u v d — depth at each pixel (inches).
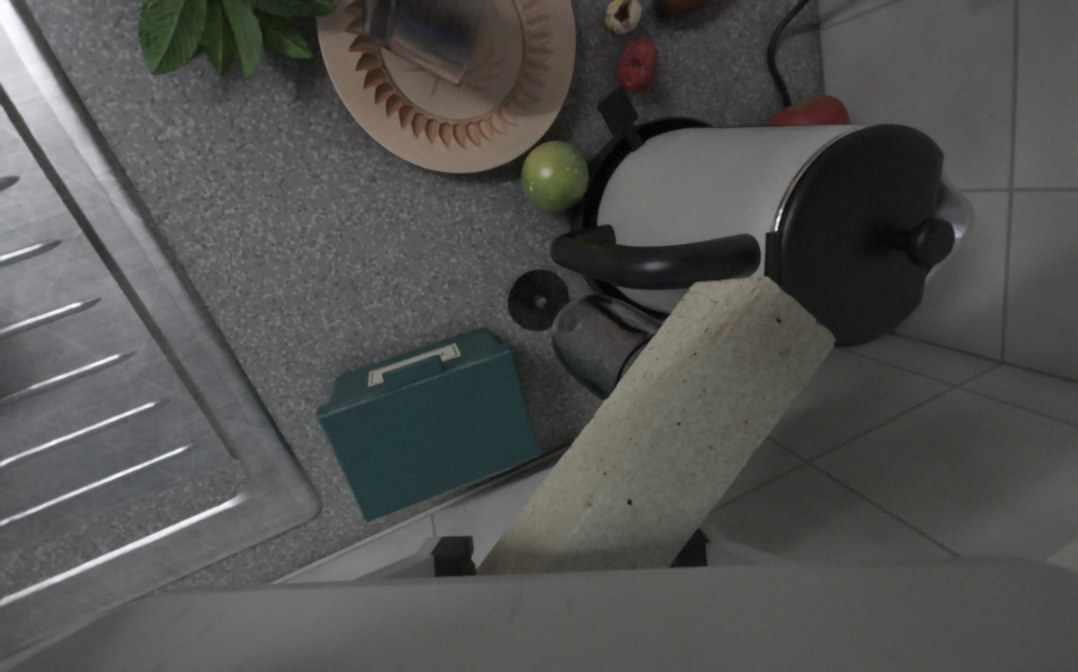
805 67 17.87
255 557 17.38
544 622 3.38
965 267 16.08
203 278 14.49
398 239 15.69
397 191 15.28
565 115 16.03
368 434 13.75
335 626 3.55
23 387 14.14
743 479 15.20
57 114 12.46
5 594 15.44
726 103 17.43
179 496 16.07
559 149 14.49
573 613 3.46
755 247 10.00
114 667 3.28
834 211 9.40
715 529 5.56
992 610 3.10
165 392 15.22
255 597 4.09
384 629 3.46
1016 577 3.44
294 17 13.33
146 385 15.01
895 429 15.06
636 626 3.25
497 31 14.41
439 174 15.48
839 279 9.85
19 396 14.09
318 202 14.76
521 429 15.04
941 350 17.77
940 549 11.34
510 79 14.87
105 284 13.99
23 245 13.23
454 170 14.82
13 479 14.74
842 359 19.19
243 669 3.15
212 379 15.25
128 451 15.40
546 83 14.84
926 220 9.33
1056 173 12.99
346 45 13.17
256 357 15.51
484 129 14.92
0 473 14.60
